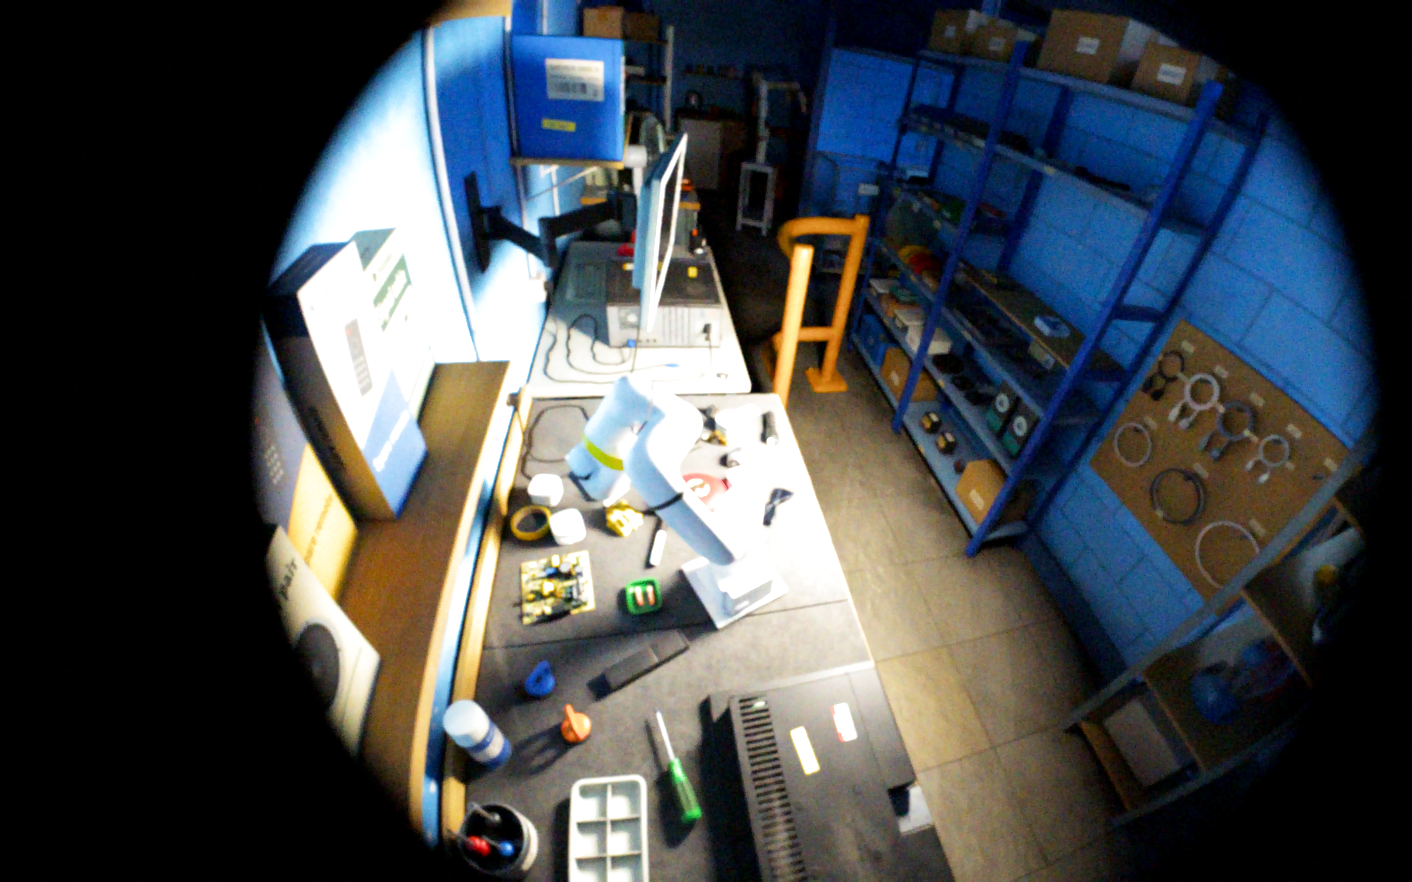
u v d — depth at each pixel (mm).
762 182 6266
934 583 2160
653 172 985
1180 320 1560
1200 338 1497
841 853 686
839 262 4451
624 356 1662
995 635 2004
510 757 751
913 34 5973
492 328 1165
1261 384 1318
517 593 981
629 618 991
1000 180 2396
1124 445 1810
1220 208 1376
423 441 386
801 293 2147
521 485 1197
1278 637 1024
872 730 840
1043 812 1490
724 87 5865
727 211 5671
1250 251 1322
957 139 2205
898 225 4411
